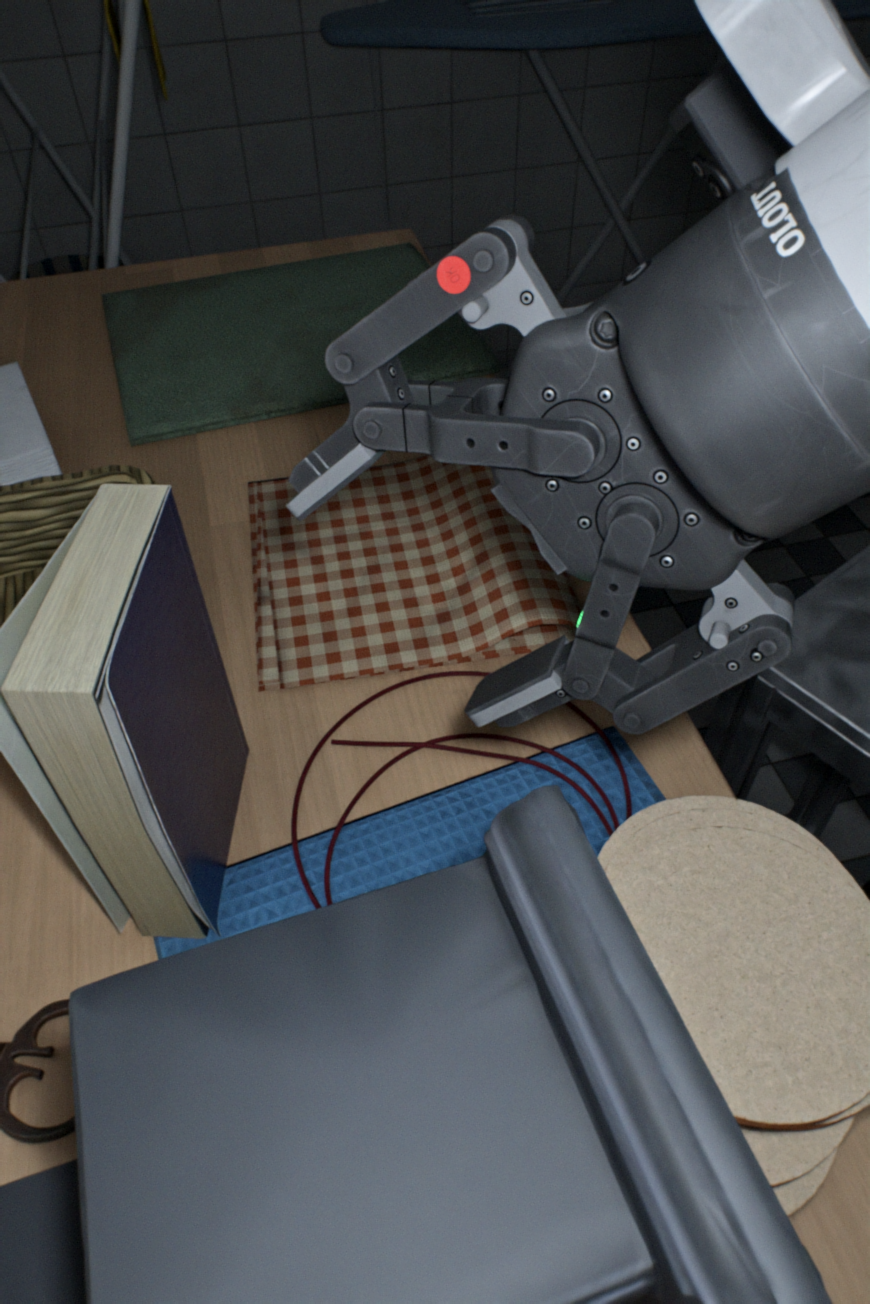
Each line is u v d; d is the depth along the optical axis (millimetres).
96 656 303
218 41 1740
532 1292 158
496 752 494
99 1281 160
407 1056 186
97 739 311
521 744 497
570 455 227
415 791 478
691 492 231
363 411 249
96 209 1478
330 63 1814
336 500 635
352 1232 165
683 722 505
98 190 1459
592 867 190
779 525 212
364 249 906
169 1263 162
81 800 341
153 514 355
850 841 1460
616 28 1491
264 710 516
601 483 238
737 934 309
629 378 220
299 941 203
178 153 1861
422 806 470
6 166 1801
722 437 194
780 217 180
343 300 817
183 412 702
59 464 677
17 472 606
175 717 373
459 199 2074
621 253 2273
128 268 889
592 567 253
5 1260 245
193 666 397
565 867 191
